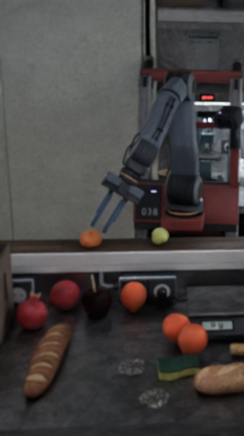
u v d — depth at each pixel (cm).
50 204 295.7
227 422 151.8
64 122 286.5
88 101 285.2
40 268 203.6
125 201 206.2
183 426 150.7
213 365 163.4
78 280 207.8
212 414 153.0
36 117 284.5
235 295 199.8
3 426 146.8
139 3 276.7
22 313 184.8
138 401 157.1
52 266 203.9
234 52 344.5
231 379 159.7
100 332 188.4
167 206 258.9
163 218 251.4
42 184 292.8
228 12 306.4
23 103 282.3
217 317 188.8
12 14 272.0
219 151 358.0
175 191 250.6
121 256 205.6
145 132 210.2
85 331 188.7
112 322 194.3
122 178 204.6
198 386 159.4
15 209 294.4
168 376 165.4
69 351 178.0
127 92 286.1
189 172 252.0
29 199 293.9
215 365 163.8
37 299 187.2
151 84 270.9
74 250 206.2
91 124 288.1
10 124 284.1
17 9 271.7
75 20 275.5
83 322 193.8
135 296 196.2
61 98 283.6
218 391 158.8
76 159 291.5
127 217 301.5
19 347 179.3
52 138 287.8
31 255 202.1
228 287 205.1
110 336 186.4
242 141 358.0
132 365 171.2
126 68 283.3
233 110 252.7
